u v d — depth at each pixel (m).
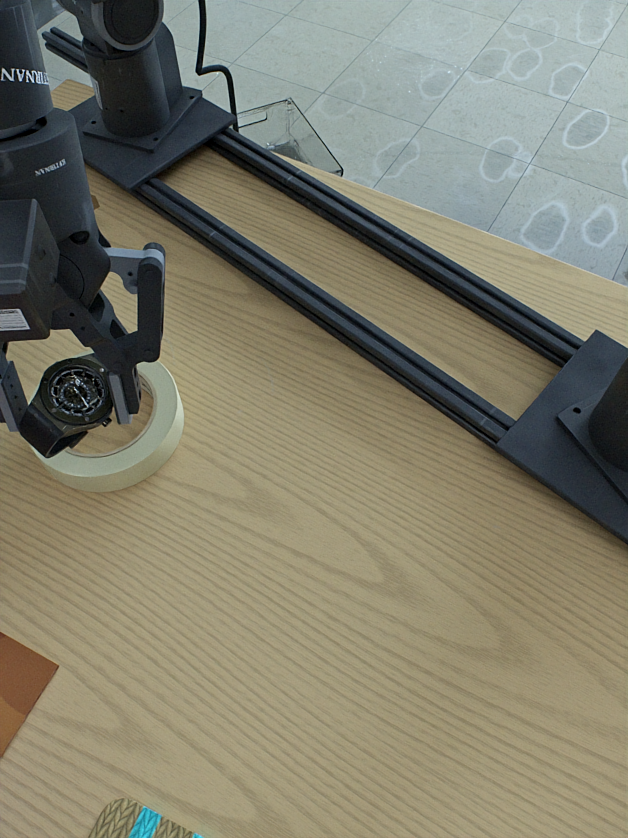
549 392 0.497
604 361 0.511
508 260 0.600
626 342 0.553
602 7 2.142
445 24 2.089
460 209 1.661
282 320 0.568
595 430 0.463
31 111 0.285
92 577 0.457
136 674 0.425
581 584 0.451
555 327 0.535
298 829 0.380
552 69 1.963
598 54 2.003
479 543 0.466
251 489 0.489
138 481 0.491
